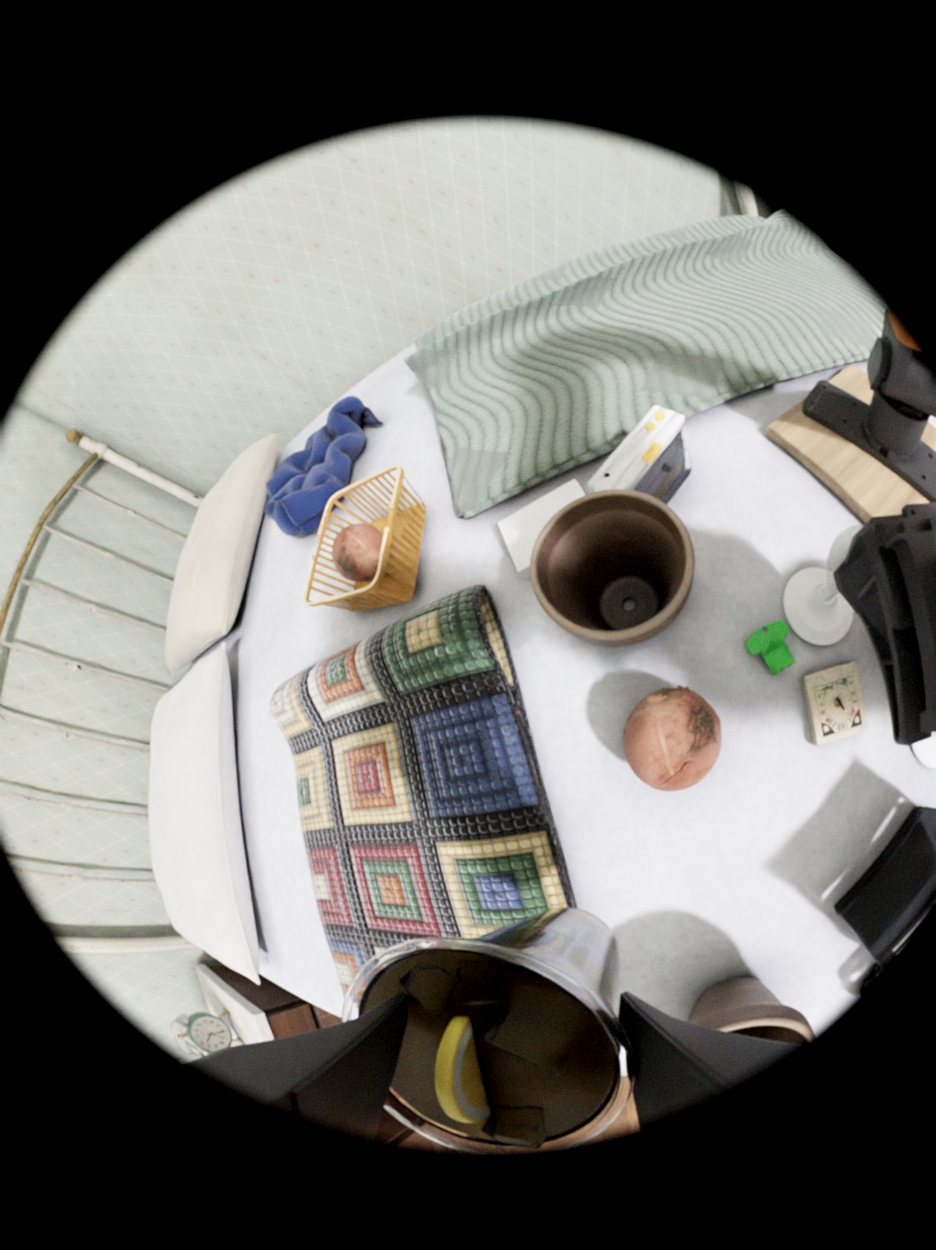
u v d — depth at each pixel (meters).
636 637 0.218
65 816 0.435
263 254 0.449
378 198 0.400
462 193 0.419
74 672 0.581
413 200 0.422
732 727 0.249
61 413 0.510
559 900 0.258
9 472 0.389
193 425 0.819
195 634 0.648
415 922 0.307
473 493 0.424
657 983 0.201
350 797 0.392
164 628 0.881
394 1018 0.067
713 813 0.236
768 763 0.224
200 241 0.339
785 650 0.223
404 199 0.415
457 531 0.450
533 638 0.360
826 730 0.196
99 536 0.710
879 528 0.090
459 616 0.348
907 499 0.174
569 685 0.329
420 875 0.321
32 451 0.457
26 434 0.422
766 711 0.237
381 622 0.475
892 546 0.086
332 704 0.416
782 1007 0.097
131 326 0.440
